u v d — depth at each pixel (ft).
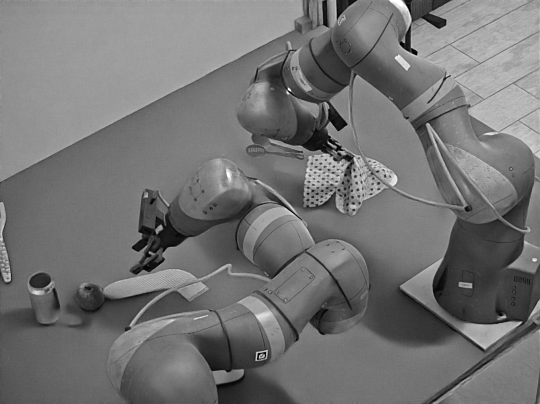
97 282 11.356
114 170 12.403
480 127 12.619
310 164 12.327
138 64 12.749
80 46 12.179
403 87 10.044
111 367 8.880
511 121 16.640
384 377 10.458
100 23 12.196
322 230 11.697
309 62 10.481
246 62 13.522
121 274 11.414
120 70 12.639
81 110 12.572
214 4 12.998
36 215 12.003
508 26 18.117
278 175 12.248
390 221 11.741
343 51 10.015
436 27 18.157
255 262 9.839
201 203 10.170
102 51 12.379
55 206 12.079
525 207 10.445
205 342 9.007
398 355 10.616
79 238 11.760
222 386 10.448
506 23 18.170
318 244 9.370
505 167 9.988
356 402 10.289
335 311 9.387
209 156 12.486
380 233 11.637
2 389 10.532
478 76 17.333
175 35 12.871
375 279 11.237
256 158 12.435
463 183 9.945
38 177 12.380
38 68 11.989
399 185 12.076
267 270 9.774
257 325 9.023
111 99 12.748
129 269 11.453
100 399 10.421
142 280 11.315
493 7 18.460
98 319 11.044
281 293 9.162
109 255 11.588
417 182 12.095
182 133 12.748
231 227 11.776
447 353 10.606
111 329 10.957
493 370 12.734
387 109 12.874
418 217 11.761
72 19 11.963
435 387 10.359
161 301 11.163
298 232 9.747
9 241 11.771
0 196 12.212
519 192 10.078
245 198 10.233
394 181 12.063
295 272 9.225
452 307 10.813
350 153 11.755
